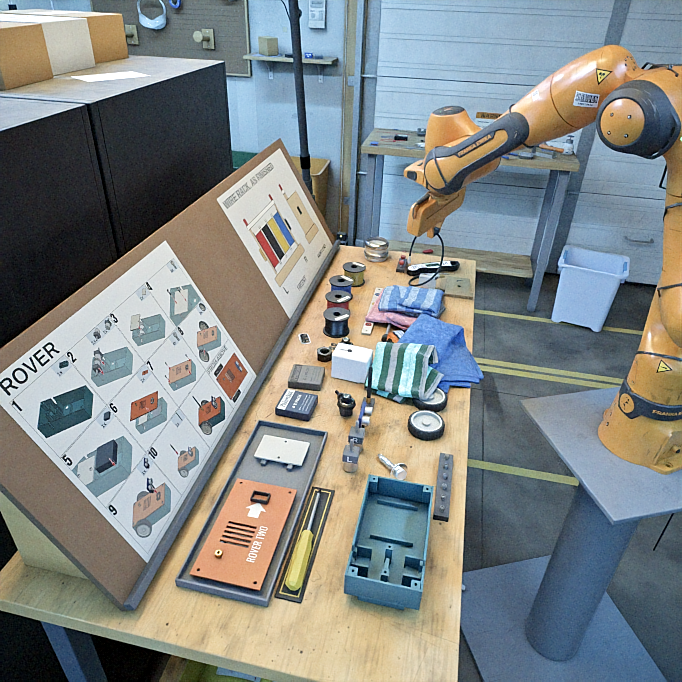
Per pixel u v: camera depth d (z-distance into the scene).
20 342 0.668
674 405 1.029
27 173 0.771
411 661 0.654
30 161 0.773
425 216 1.325
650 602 1.657
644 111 0.812
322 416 1.012
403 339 1.131
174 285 0.943
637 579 1.720
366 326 1.264
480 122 3.096
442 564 0.763
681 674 1.486
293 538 0.792
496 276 3.449
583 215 3.242
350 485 0.877
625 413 1.085
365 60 3.060
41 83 1.008
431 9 2.867
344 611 0.703
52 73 1.055
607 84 0.896
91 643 0.858
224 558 0.747
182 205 1.222
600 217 3.227
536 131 1.007
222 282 1.069
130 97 0.978
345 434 0.974
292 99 3.322
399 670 0.645
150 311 0.874
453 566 0.761
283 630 0.681
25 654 0.916
